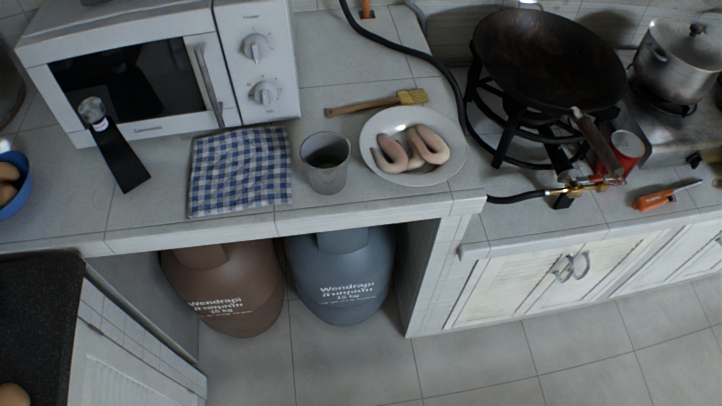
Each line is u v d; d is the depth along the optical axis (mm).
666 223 962
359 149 801
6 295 616
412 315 1262
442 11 1116
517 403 1324
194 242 731
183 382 1149
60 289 627
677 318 1464
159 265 1184
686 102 974
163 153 799
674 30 937
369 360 1414
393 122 808
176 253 1008
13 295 617
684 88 941
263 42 651
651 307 1495
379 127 798
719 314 1462
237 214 722
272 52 692
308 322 1487
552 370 1381
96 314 748
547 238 926
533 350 1423
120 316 846
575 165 1042
